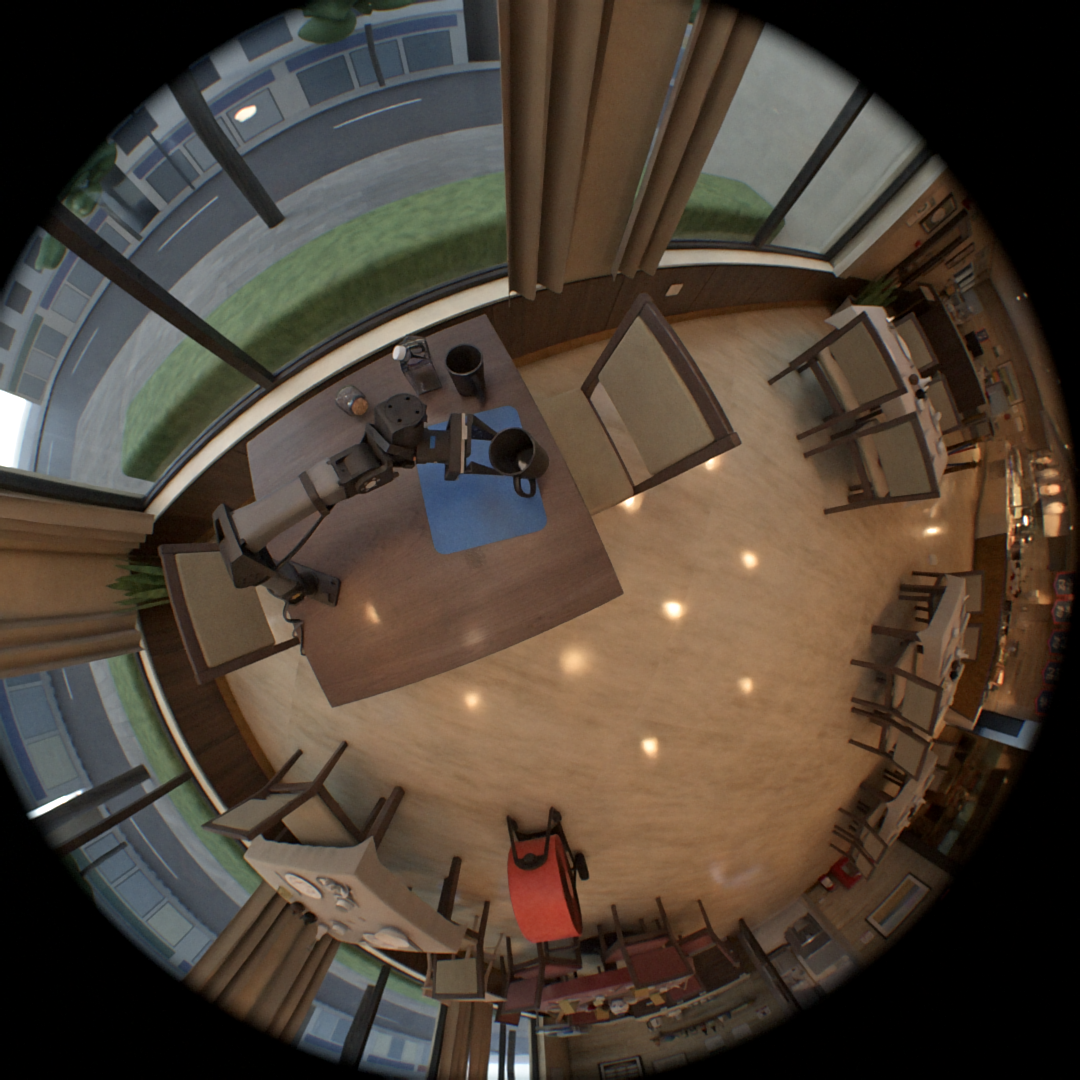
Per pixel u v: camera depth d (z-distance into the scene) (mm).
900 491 855
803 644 1438
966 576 752
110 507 715
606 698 1438
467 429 499
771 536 1491
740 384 1560
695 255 1024
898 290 1143
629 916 1251
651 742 1414
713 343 1581
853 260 796
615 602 1474
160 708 869
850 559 1473
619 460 1107
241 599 837
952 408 672
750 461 1523
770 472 1519
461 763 1413
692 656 1449
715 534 1495
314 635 732
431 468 759
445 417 772
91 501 578
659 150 407
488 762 1414
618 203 659
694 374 608
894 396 710
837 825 1199
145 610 1001
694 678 1439
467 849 1356
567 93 230
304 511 400
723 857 1297
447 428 551
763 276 1174
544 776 1405
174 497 953
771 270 1110
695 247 1019
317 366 981
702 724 1416
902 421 712
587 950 1148
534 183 487
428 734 1427
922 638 859
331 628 734
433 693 1445
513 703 1440
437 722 1433
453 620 736
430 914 742
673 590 1476
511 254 785
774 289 1335
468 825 1375
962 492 1506
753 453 1527
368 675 725
